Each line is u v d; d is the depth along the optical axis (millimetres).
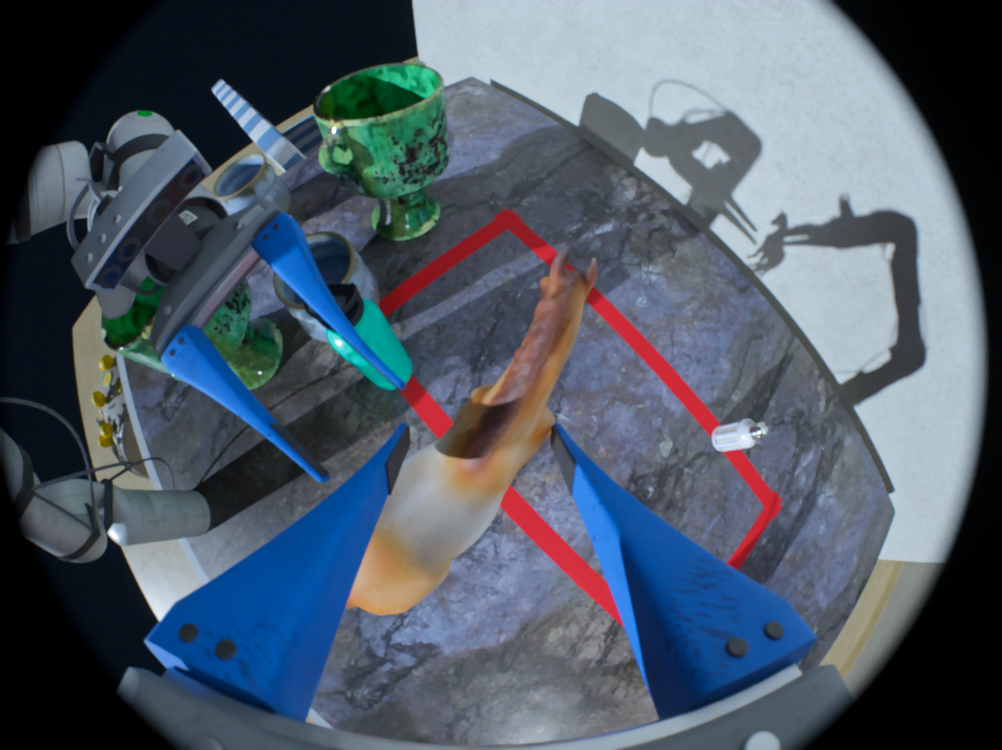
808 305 609
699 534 496
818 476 521
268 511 490
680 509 511
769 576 462
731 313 627
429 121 407
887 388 481
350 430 540
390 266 633
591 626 450
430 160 471
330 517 80
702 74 458
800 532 486
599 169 733
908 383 415
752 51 339
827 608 419
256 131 872
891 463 525
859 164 315
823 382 587
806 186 447
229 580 50
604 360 587
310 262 176
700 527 500
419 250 644
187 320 164
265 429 159
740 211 628
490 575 478
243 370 521
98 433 1138
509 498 516
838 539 472
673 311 622
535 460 535
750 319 625
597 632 446
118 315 148
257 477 507
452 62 941
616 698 400
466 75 955
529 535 499
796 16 217
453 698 403
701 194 688
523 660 431
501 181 706
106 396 715
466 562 483
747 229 643
